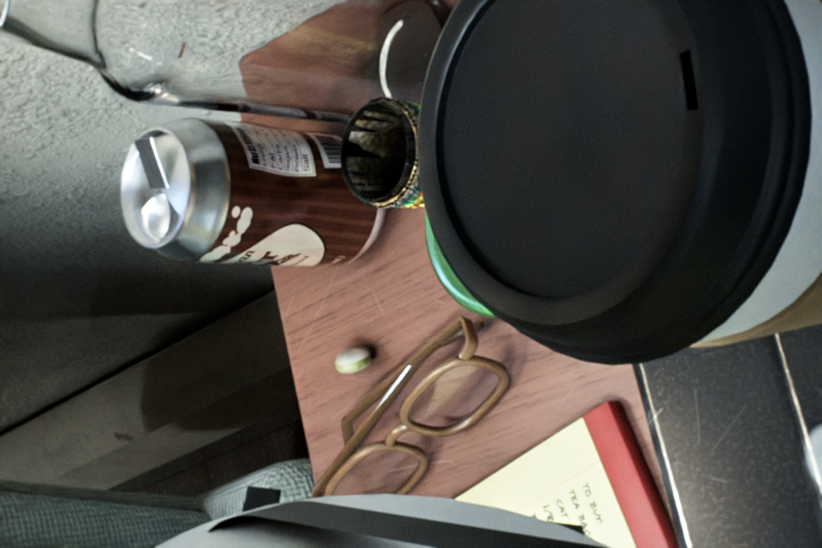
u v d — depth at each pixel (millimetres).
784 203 208
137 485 1940
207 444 1840
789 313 233
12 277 1258
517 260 229
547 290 225
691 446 334
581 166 220
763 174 207
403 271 773
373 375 787
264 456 1764
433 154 240
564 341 226
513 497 706
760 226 208
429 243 569
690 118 203
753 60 206
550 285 224
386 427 779
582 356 232
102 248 1238
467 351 694
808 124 208
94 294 1354
